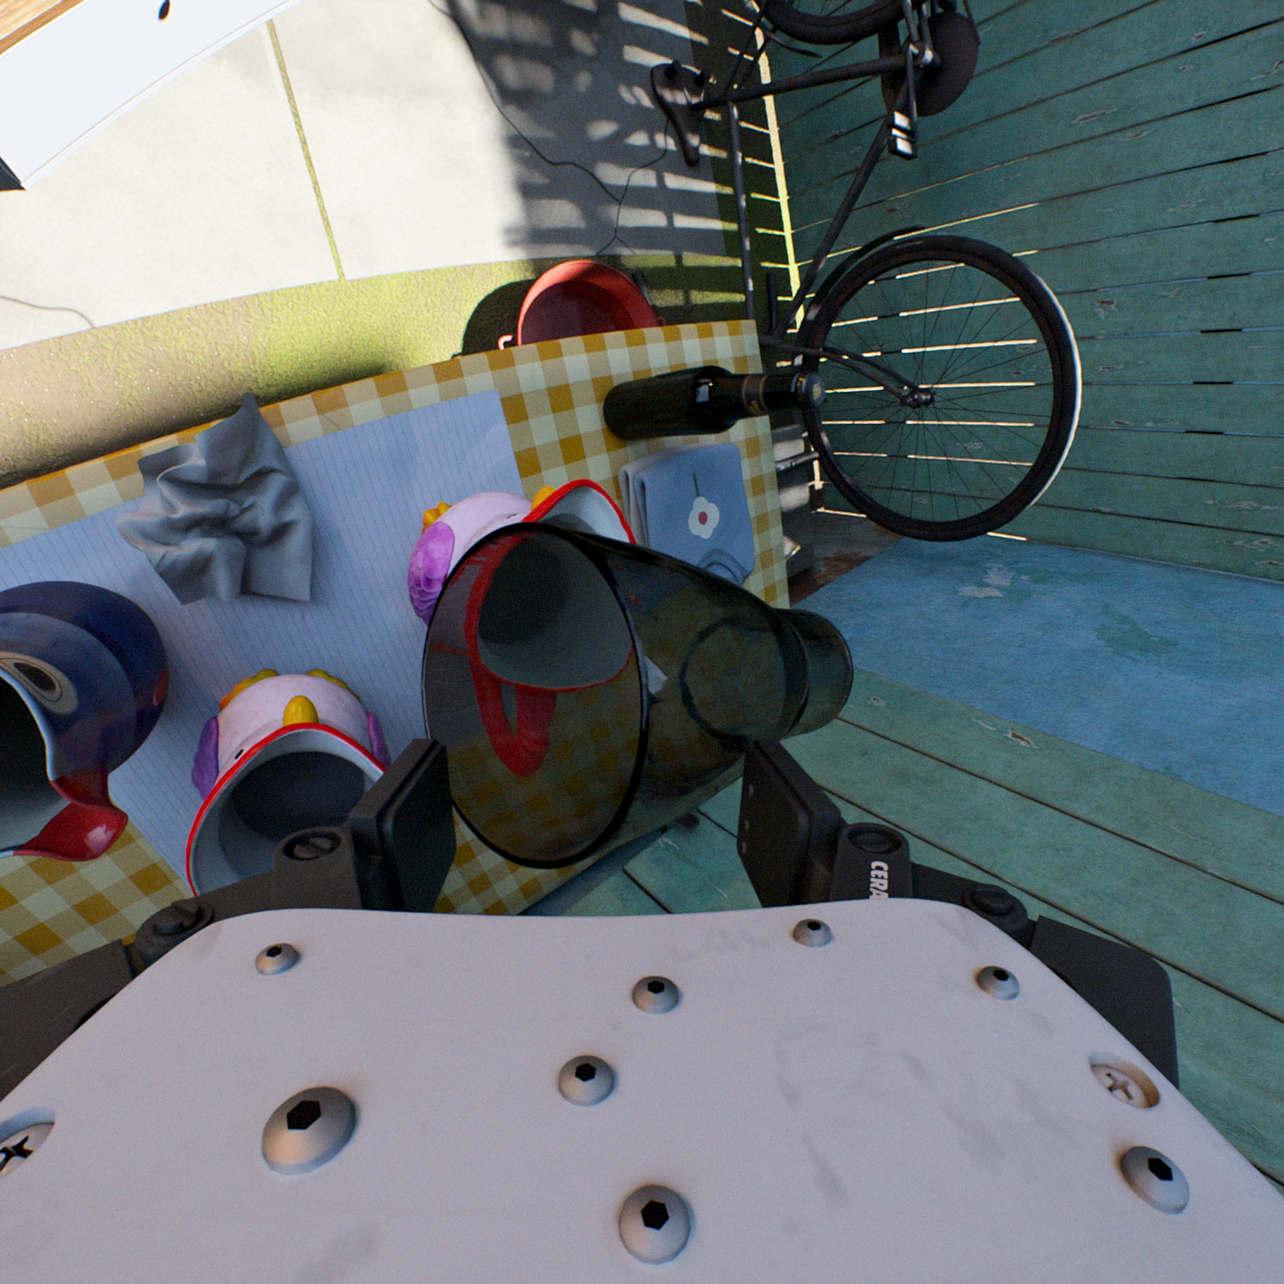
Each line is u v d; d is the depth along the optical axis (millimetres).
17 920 281
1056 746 521
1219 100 637
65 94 457
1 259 529
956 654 939
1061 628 937
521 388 439
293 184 740
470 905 552
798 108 1232
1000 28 817
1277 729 576
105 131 553
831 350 1238
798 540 1288
